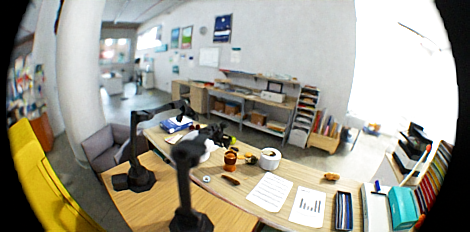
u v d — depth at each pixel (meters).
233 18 3.491
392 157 0.780
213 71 4.270
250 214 0.557
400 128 1.791
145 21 6.794
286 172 0.910
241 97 3.086
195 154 0.370
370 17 2.527
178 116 0.937
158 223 0.427
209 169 0.910
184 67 5.067
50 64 1.145
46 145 0.850
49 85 1.211
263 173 0.905
